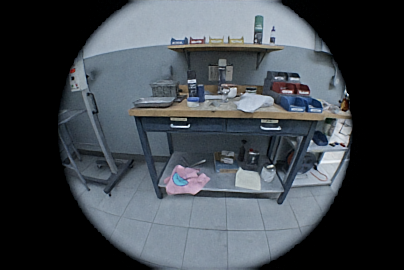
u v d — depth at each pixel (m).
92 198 1.106
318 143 1.031
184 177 1.095
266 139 1.380
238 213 1.038
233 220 0.985
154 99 0.862
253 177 1.137
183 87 1.181
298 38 0.935
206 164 1.311
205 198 1.180
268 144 1.405
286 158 1.312
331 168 1.422
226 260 0.726
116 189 1.239
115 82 1.233
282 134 0.778
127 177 1.398
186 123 0.794
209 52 1.061
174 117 0.782
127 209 1.052
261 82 1.131
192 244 0.828
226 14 0.920
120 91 1.273
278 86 0.811
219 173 1.198
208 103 0.846
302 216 0.950
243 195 1.198
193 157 1.414
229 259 0.731
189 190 1.004
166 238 0.859
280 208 1.048
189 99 0.759
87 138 1.600
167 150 1.556
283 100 0.750
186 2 0.897
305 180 1.223
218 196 1.197
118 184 1.300
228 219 0.995
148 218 0.993
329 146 1.020
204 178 1.127
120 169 1.341
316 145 1.045
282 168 1.395
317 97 1.132
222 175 1.175
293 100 0.771
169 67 1.094
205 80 1.166
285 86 0.887
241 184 1.071
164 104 0.740
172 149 1.469
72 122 1.508
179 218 1.006
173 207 1.095
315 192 1.149
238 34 0.980
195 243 0.835
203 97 0.840
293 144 1.077
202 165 1.298
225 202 1.139
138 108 0.774
